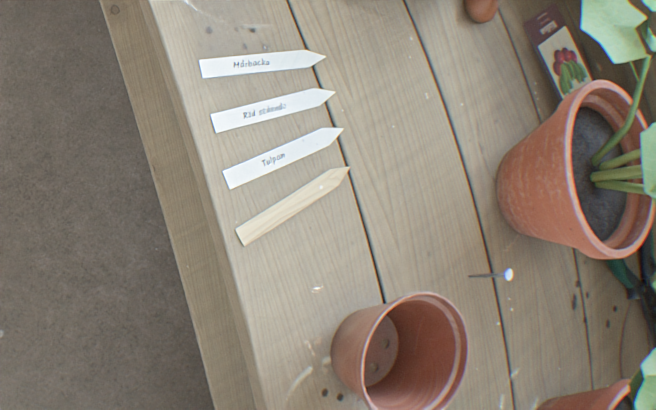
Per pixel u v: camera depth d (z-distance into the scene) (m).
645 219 0.322
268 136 0.471
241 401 0.966
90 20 1.418
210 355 0.988
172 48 0.489
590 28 0.293
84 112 1.365
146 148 1.079
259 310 0.438
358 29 0.494
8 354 1.240
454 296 0.435
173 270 1.279
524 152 0.408
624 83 0.480
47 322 1.256
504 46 0.490
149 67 1.114
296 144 0.467
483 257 0.442
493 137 0.468
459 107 0.475
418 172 0.462
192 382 1.219
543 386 0.408
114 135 1.352
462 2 0.501
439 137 0.469
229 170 0.463
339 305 0.437
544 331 0.421
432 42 0.490
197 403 1.207
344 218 0.454
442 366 0.364
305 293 0.440
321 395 0.420
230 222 0.455
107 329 1.251
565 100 0.359
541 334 0.421
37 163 1.339
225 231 0.454
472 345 0.424
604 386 0.401
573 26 0.500
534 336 0.421
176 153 1.075
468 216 0.452
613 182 0.329
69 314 1.260
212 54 0.488
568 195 0.329
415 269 0.442
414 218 0.453
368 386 0.417
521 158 0.411
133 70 1.113
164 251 1.290
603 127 0.365
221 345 0.992
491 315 0.429
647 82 0.468
